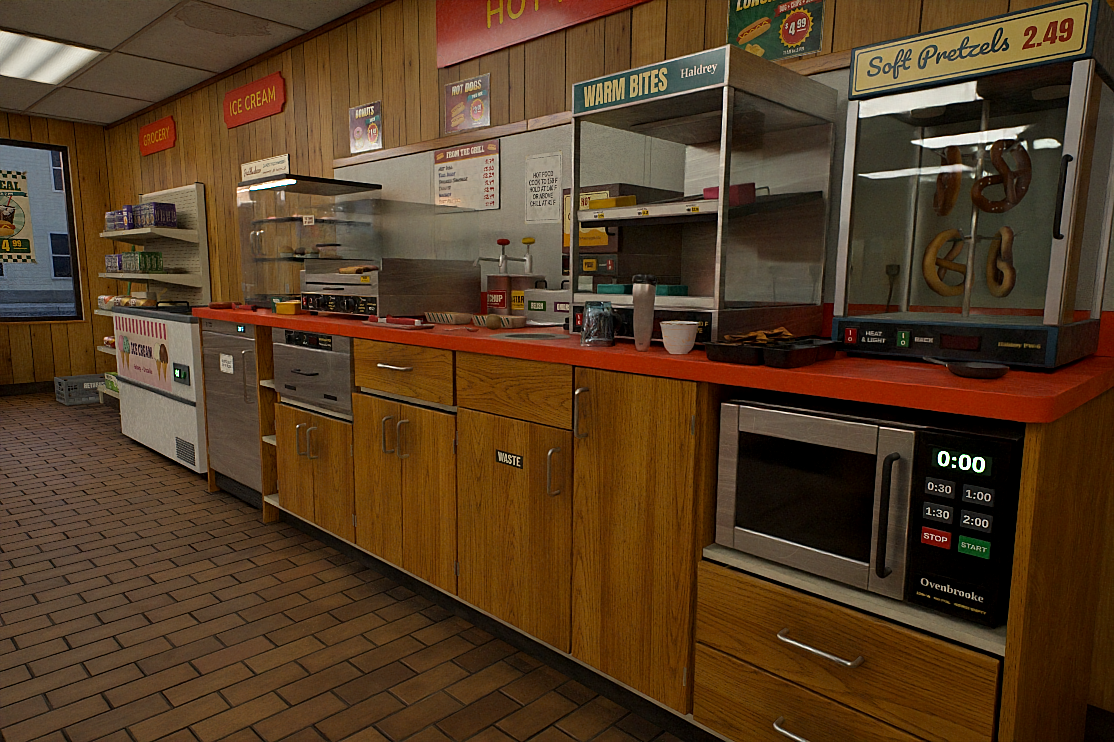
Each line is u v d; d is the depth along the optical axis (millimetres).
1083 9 1214
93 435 4744
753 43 2107
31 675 1945
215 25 3811
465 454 2032
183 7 3567
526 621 1910
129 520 3134
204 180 5096
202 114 5004
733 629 1456
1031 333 1301
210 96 4880
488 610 2022
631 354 1565
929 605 1229
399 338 2195
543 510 1823
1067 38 1231
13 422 5134
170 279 5016
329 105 3818
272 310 3051
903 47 1406
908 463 1222
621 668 1684
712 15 2196
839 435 1301
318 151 3946
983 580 1167
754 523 1541
